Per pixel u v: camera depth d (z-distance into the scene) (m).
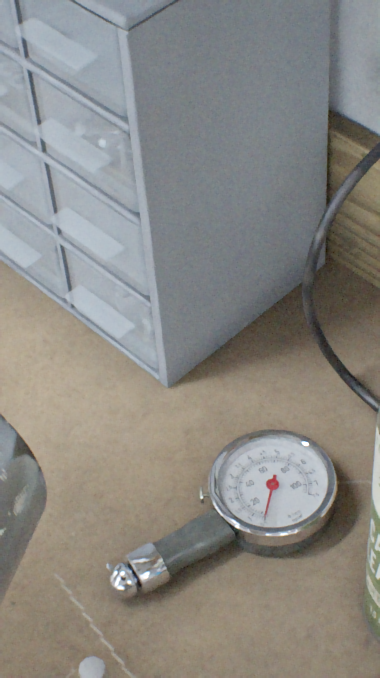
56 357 0.933
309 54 0.818
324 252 0.965
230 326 0.923
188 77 0.744
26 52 0.788
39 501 0.534
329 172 0.918
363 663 0.765
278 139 0.843
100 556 0.824
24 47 0.785
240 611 0.792
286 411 0.889
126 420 0.892
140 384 0.912
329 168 0.915
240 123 0.804
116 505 0.848
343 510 0.835
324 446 0.868
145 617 0.794
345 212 0.931
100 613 0.797
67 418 0.896
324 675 0.762
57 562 0.823
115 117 0.750
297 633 0.780
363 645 0.773
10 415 0.901
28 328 0.952
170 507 0.844
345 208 0.928
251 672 0.766
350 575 0.804
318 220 0.934
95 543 0.830
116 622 0.793
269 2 0.762
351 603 0.791
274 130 0.835
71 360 0.930
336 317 0.941
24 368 0.928
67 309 0.957
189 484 0.855
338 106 0.902
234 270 0.888
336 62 0.877
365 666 0.764
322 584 0.801
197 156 0.790
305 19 0.796
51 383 0.917
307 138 0.867
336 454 0.863
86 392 0.910
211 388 0.906
